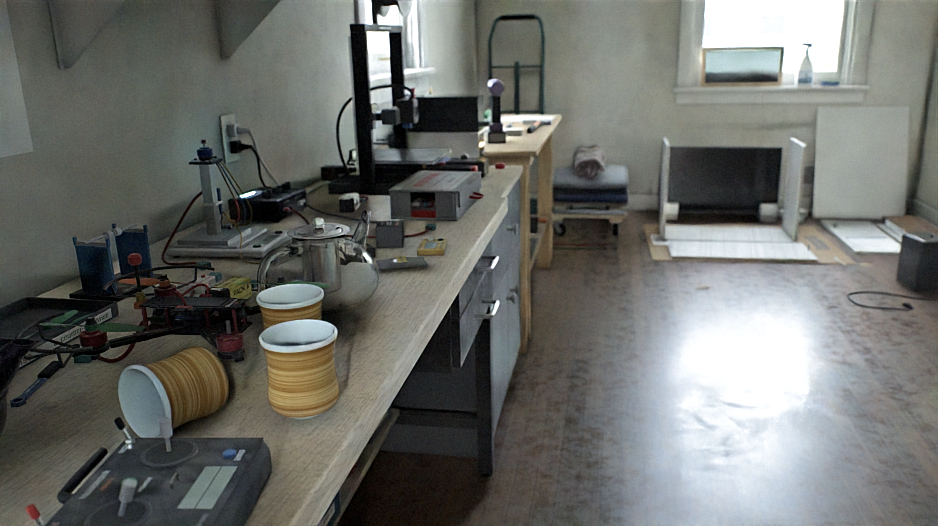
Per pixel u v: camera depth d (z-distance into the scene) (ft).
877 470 6.758
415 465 7.008
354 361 3.104
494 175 7.960
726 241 14.035
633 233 14.975
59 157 4.209
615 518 6.174
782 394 8.210
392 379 2.999
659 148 16.647
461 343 4.961
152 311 3.741
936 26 15.046
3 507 2.172
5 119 3.824
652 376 8.714
